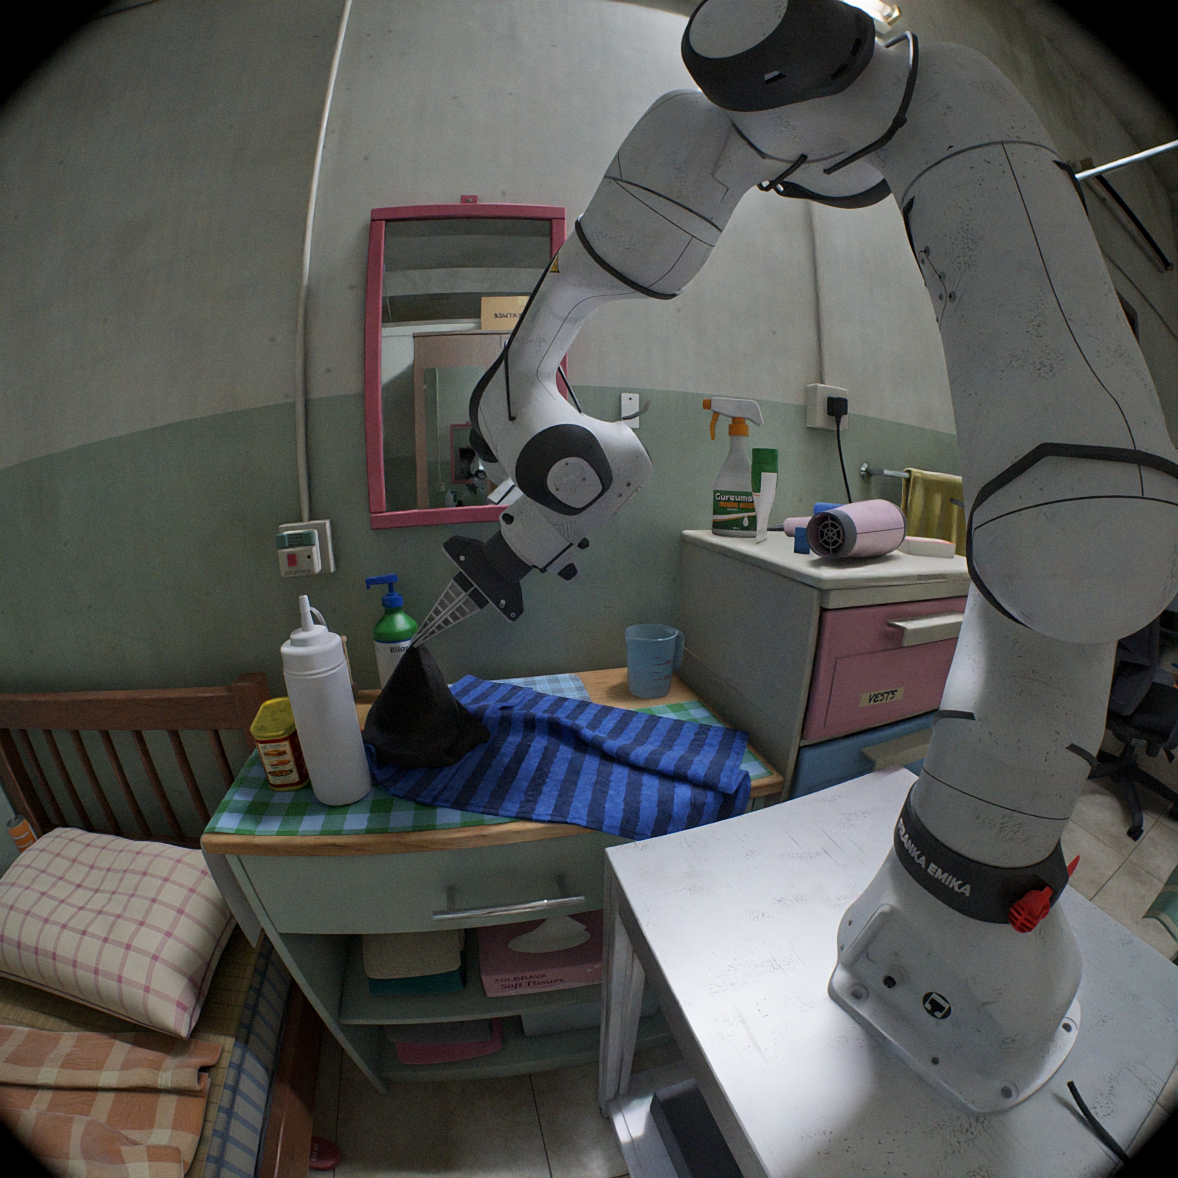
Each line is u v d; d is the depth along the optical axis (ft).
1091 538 0.345
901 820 0.877
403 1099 2.055
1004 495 0.439
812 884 1.205
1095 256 0.374
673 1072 2.015
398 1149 1.701
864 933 0.843
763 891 1.207
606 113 2.005
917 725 1.982
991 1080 0.488
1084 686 0.600
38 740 2.149
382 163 1.861
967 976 0.604
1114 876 2.812
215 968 1.681
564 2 1.642
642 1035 2.431
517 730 2.151
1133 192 3.016
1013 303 0.459
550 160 2.057
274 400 2.135
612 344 2.460
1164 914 1.710
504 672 2.838
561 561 1.880
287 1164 1.070
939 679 1.929
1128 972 0.567
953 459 3.210
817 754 1.845
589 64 1.859
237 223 1.760
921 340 2.864
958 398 0.604
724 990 0.909
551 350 1.549
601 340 2.442
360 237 1.984
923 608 1.785
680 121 0.790
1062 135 2.539
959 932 0.658
